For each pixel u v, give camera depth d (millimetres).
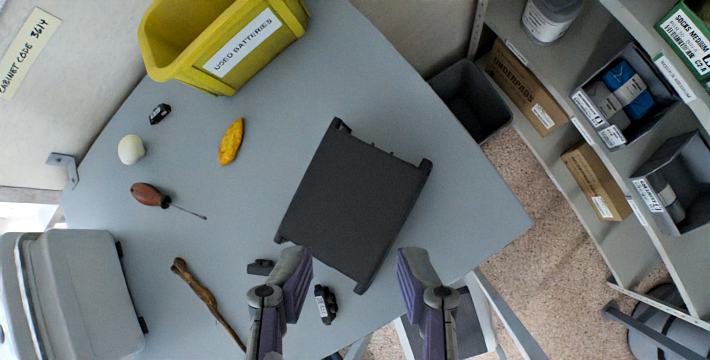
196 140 328
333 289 270
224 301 298
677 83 337
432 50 946
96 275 291
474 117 1282
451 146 257
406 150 267
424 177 222
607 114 628
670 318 803
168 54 261
